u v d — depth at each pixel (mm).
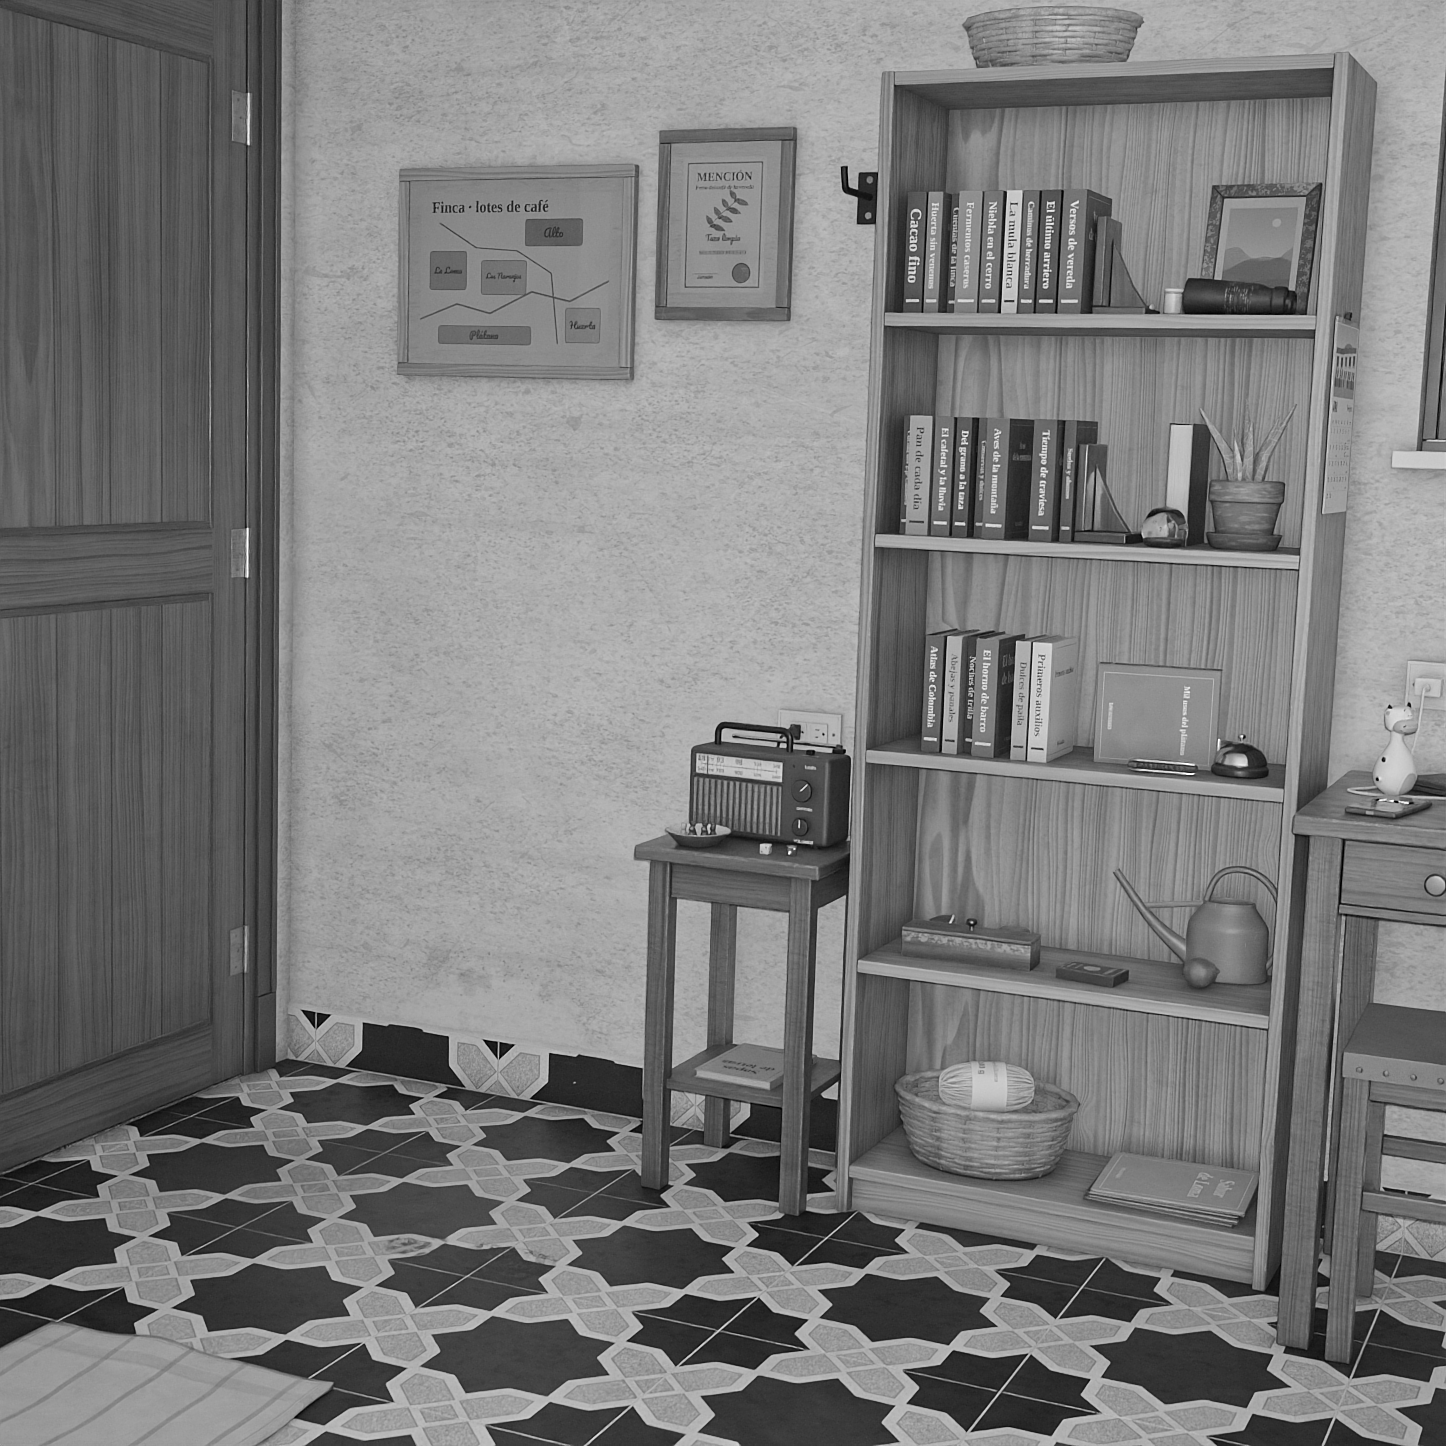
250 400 4057
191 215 3858
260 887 4196
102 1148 3780
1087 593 3575
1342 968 3411
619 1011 4032
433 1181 3666
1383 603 3396
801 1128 3538
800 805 3592
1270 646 3462
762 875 3527
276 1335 3034
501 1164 3761
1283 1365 3044
